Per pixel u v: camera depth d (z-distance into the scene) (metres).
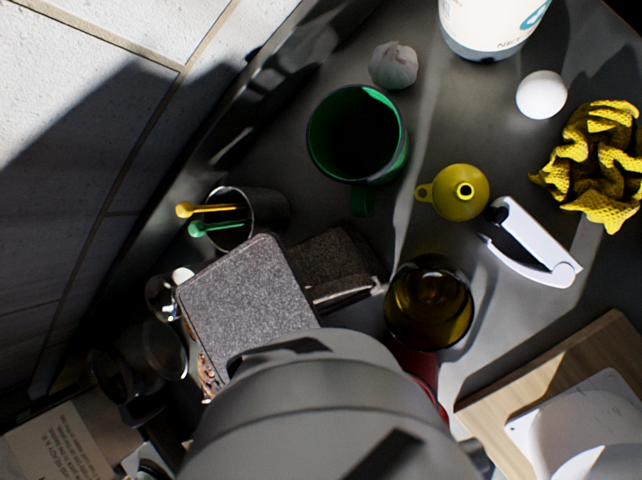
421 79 0.284
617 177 0.203
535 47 0.235
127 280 0.456
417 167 0.300
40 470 0.332
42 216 0.252
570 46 0.223
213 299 0.198
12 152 0.184
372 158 0.314
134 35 0.181
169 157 0.321
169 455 0.475
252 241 0.177
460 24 0.210
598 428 0.194
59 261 0.323
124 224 0.363
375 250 0.330
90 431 0.410
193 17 0.199
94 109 0.207
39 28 0.138
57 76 0.167
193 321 0.210
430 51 0.275
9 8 0.121
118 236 0.375
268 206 0.316
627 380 0.224
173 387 0.520
